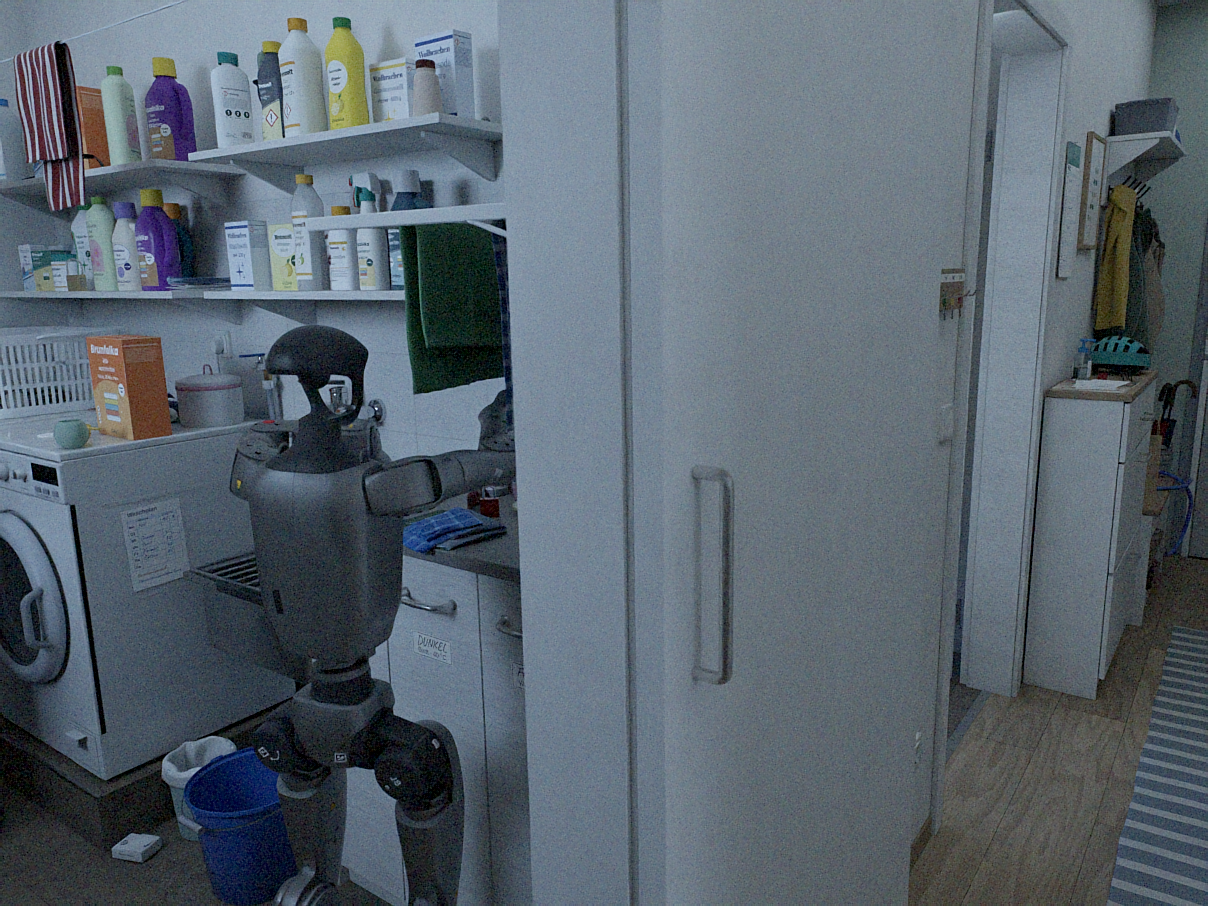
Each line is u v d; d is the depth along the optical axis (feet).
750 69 3.281
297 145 6.404
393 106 6.595
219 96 6.851
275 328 8.260
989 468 9.357
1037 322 8.853
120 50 8.950
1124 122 10.779
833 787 4.819
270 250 7.316
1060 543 9.486
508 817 5.472
